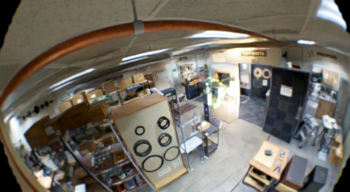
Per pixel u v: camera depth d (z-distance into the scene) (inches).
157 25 6.49
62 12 4.51
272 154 50.29
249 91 188.96
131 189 59.64
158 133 68.57
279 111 83.43
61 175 32.38
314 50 67.03
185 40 57.69
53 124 31.50
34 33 3.26
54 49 3.32
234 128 130.93
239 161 85.02
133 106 63.82
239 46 188.65
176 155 82.23
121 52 47.01
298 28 18.76
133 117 57.55
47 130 29.17
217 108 149.79
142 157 65.43
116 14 10.77
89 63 42.65
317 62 68.12
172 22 6.99
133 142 60.11
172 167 83.27
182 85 251.20
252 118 137.77
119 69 169.12
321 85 69.18
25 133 16.34
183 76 245.30
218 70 147.66
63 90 124.83
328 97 55.34
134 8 5.59
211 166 89.57
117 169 60.88
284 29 25.70
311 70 77.76
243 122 136.38
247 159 83.63
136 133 56.35
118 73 168.38
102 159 54.87
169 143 70.20
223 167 84.80
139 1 9.52
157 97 70.75
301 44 85.00
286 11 10.46
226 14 18.58
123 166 65.51
